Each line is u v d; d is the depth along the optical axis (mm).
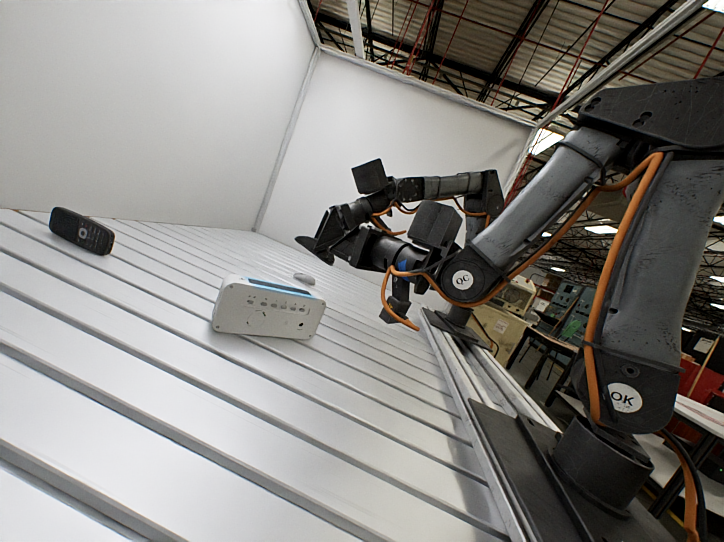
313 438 251
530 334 3610
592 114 260
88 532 137
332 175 1179
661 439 2766
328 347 436
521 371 3973
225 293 337
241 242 916
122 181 603
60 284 316
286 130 1160
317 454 235
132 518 151
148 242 561
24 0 380
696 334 5262
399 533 199
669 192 234
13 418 171
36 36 403
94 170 543
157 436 195
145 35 531
